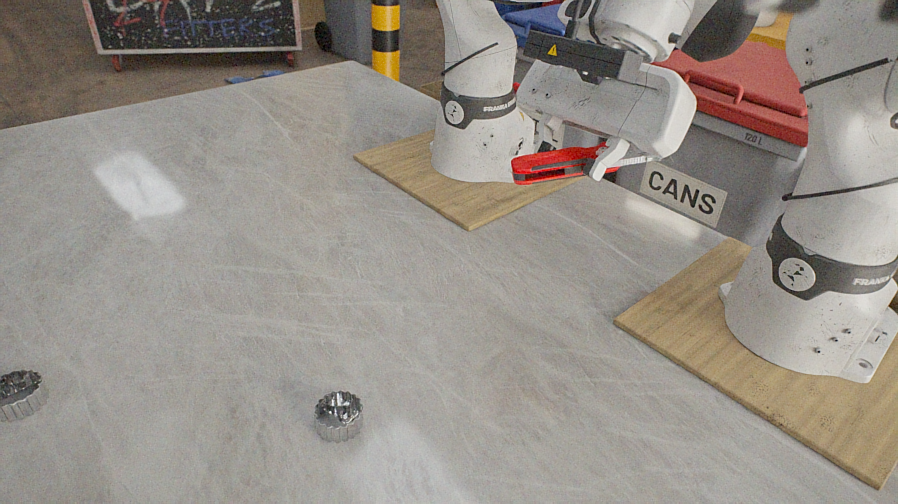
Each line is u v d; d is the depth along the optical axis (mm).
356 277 792
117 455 558
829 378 679
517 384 655
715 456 595
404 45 4653
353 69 1447
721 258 861
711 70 1571
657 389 662
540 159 663
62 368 639
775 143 1399
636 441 603
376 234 877
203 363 655
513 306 762
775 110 1426
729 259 860
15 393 609
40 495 523
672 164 1650
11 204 886
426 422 607
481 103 937
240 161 1035
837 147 586
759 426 629
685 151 1605
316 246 844
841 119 579
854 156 582
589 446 595
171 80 3771
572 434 605
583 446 594
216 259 806
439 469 564
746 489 567
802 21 592
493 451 583
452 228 902
